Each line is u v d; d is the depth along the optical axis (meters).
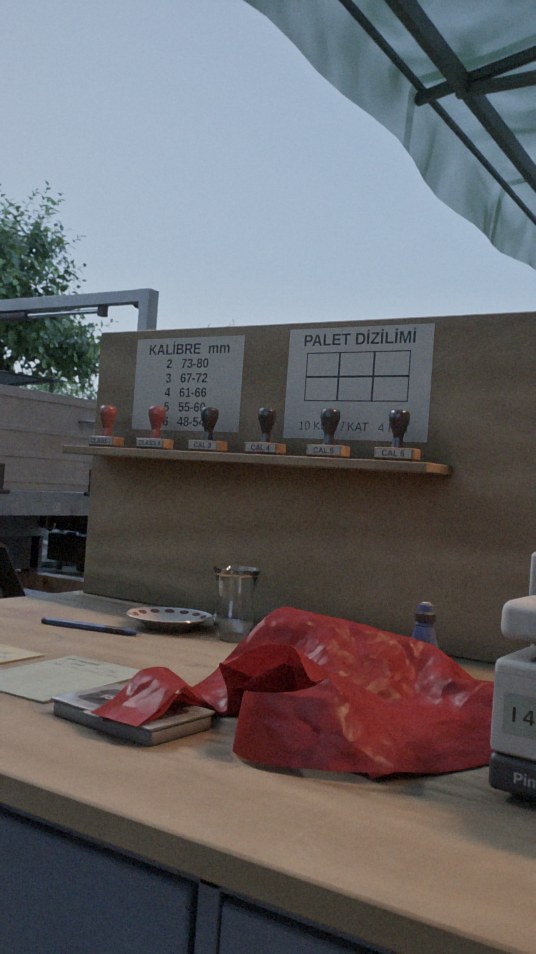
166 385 1.280
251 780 0.556
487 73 3.965
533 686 0.540
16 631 1.000
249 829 0.478
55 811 0.516
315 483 1.137
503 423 1.008
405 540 1.066
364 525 1.096
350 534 1.106
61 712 0.666
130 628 1.069
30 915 0.556
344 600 1.106
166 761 0.582
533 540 0.983
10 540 3.983
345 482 1.114
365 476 1.099
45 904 0.550
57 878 0.545
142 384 1.305
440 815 0.519
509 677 0.549
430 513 1.050
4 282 11.475
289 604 1.149
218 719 0.692
